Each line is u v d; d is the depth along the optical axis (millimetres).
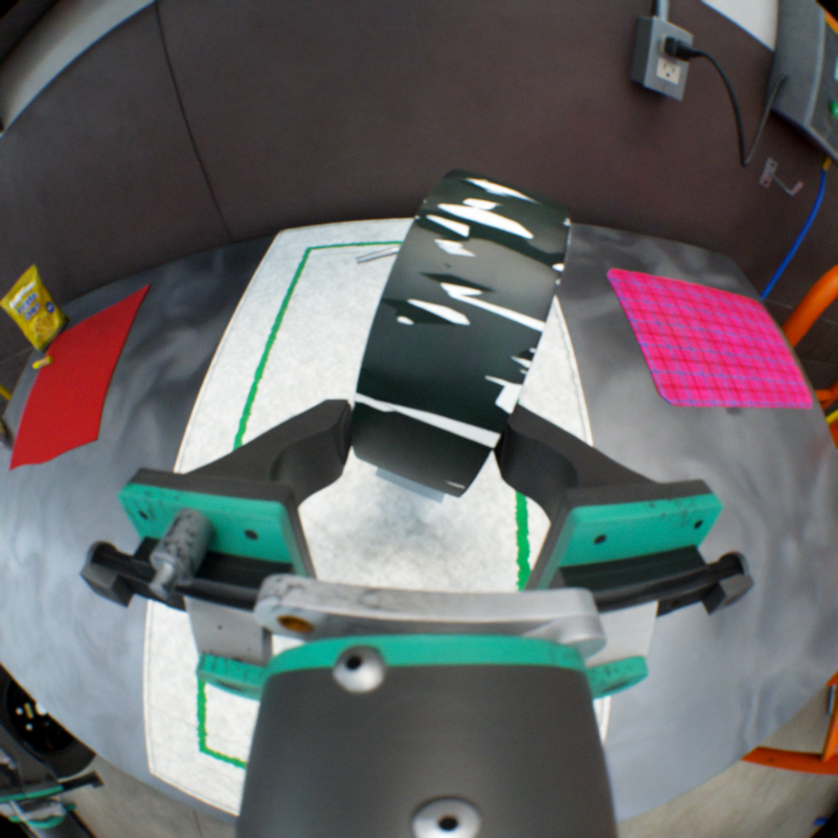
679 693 157
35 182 231
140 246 436
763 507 220
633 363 308
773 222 346
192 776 129
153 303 404
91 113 195
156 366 339
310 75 265
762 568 192
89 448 287
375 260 395
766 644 153
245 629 55
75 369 356
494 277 88
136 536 240
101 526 242
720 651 166
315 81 274
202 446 281
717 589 59
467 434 102
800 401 273
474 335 90
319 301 363
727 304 358
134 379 332
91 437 293
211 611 57
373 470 265
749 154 218
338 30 214
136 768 118
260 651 51
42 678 138
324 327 342
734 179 312
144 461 278
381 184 417
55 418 313
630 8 137
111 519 247
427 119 333
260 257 425
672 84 201
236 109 286
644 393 291
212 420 294
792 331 381
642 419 277
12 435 306
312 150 361
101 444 289
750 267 455
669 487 66
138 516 61
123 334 376
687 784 101
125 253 439
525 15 190
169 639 195
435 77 280
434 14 201
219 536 62
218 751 149
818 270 384
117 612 202
